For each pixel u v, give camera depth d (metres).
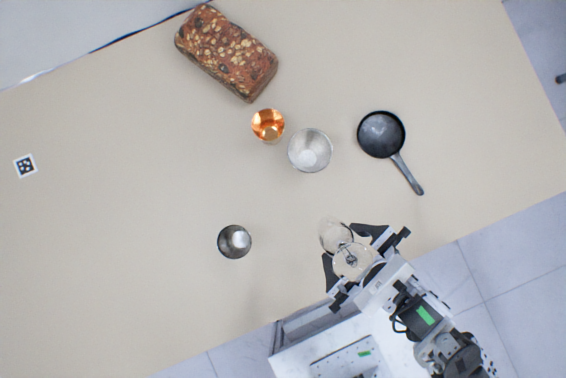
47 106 1.075
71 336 1.046
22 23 0.878
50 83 1.077
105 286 1.051
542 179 1.060
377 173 1.063
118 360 1.042
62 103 1.075
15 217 1.061
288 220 1.058
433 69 1.075
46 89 1.077
